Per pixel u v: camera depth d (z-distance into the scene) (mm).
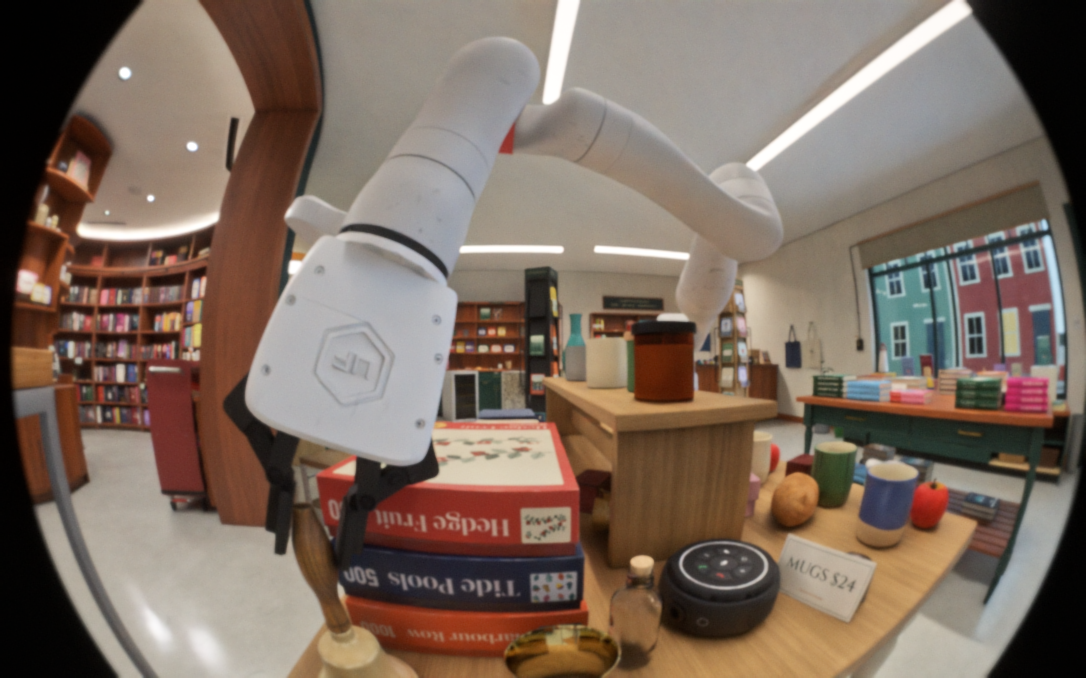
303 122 1480
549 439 363
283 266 1667
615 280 7016
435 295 175
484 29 1312
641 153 257
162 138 1007
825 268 3746
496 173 3094
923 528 219
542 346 2580
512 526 208
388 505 203
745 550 264
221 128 1372
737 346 2865
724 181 331
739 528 359
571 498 211
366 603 189
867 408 1146
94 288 1437
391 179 156
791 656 146
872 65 868
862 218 2900
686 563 262
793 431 3861
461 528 206
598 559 364
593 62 1624
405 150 166
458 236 185
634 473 345
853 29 707
